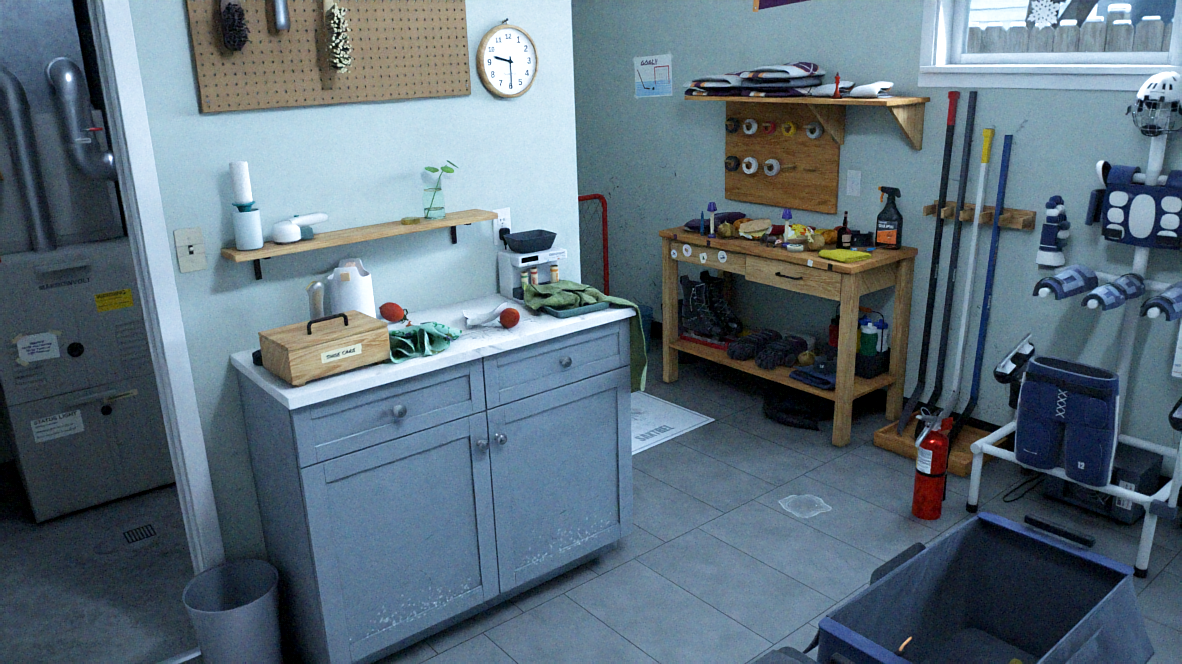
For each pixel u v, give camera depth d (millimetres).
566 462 2670
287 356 2060
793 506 3258
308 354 2088
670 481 3483
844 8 3791
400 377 2208
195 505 2378
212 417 2368
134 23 2042
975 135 3456
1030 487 3324
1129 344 3011
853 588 2747
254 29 2197
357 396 2165
